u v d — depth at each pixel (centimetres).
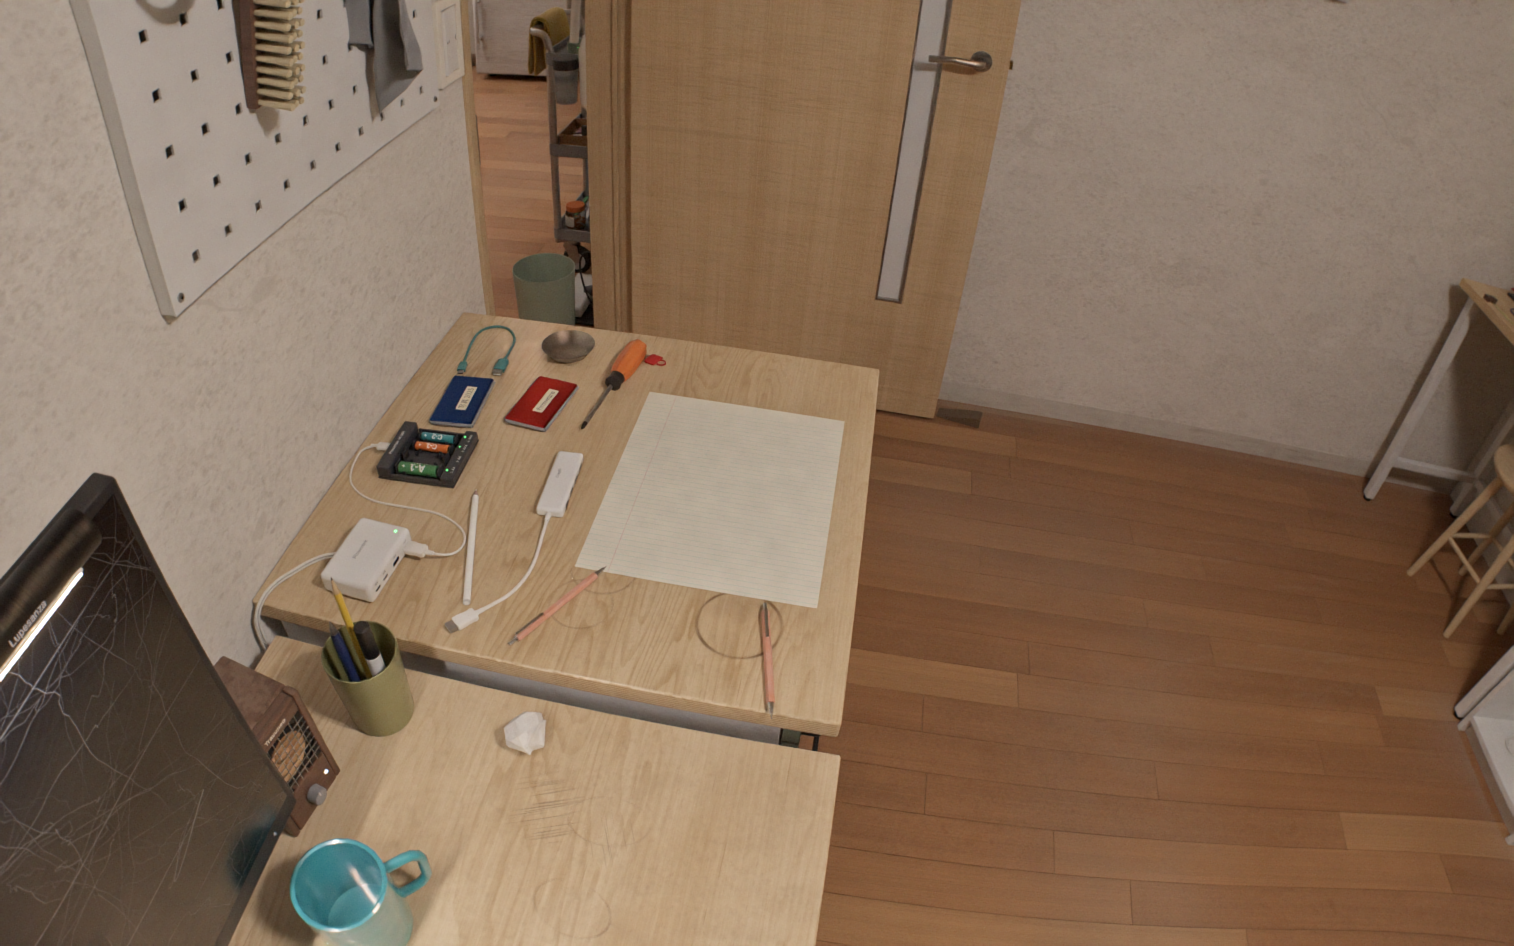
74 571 31.5
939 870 145.4
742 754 81.3
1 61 45.4
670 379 121.5
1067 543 208.4
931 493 219.1
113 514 37.4
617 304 236.6
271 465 89.0
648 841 74.1
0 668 27.6
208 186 67.6
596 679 84.3
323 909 64.0
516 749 79.0
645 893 70.4
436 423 110.7
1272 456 239.5
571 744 80.9
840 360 233.4
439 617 88.4
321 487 100.1
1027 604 193.2
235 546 84.1
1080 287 218.8
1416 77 162.3
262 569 89.7
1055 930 136.7
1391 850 144.8
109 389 62.5
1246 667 181.2
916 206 201.7
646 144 202.7
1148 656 183.1
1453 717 169.5
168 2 56.3
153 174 60.3
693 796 77.7
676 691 83.9
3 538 52.6
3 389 51.0
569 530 98.9
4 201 48.0
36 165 50.0
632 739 81.8
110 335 61.5
